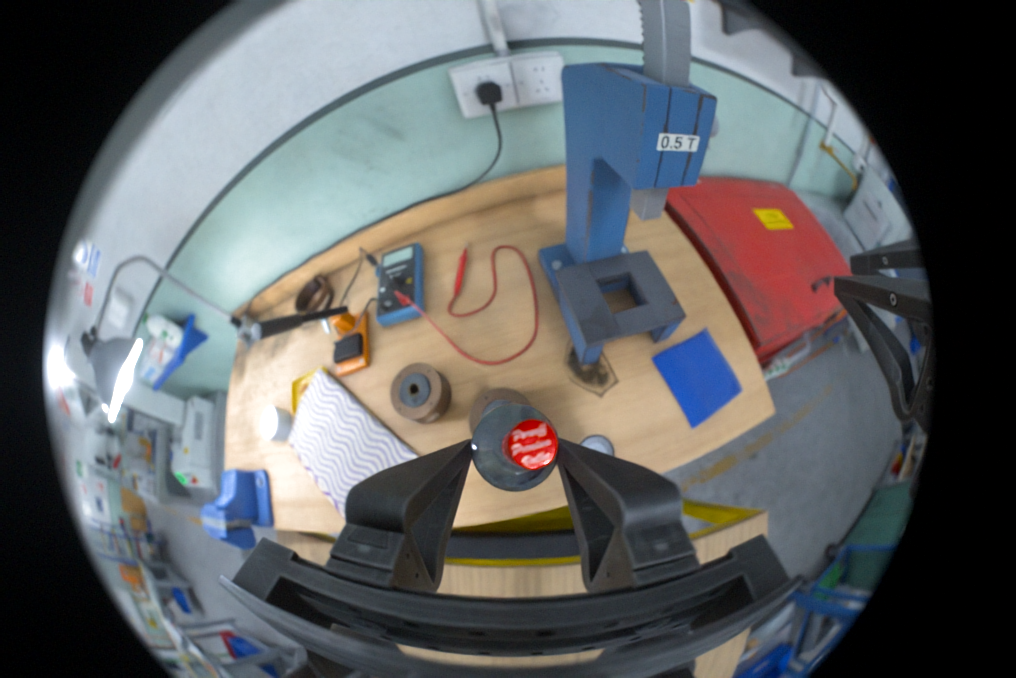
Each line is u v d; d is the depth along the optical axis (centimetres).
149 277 31.2
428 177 46.4
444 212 53.2
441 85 29.1
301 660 18.2
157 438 68.4
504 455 10.0
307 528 38.2
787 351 97.8
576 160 24.2
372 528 6.5
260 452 46.2
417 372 39.5
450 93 30.9
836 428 69.8
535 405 38.3
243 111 18.3
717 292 37.5
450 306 46.8
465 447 12.7
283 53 12.7
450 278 49.5
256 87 15.8
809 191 41.5
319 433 44.0
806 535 57.6
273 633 94.0
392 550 5.8
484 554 82.9
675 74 7.5
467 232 53.1
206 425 82.7
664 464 31.4
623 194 25.4
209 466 77.4
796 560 54.2
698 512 49.4
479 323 44.8
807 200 41.0
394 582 5.2
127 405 42.1
